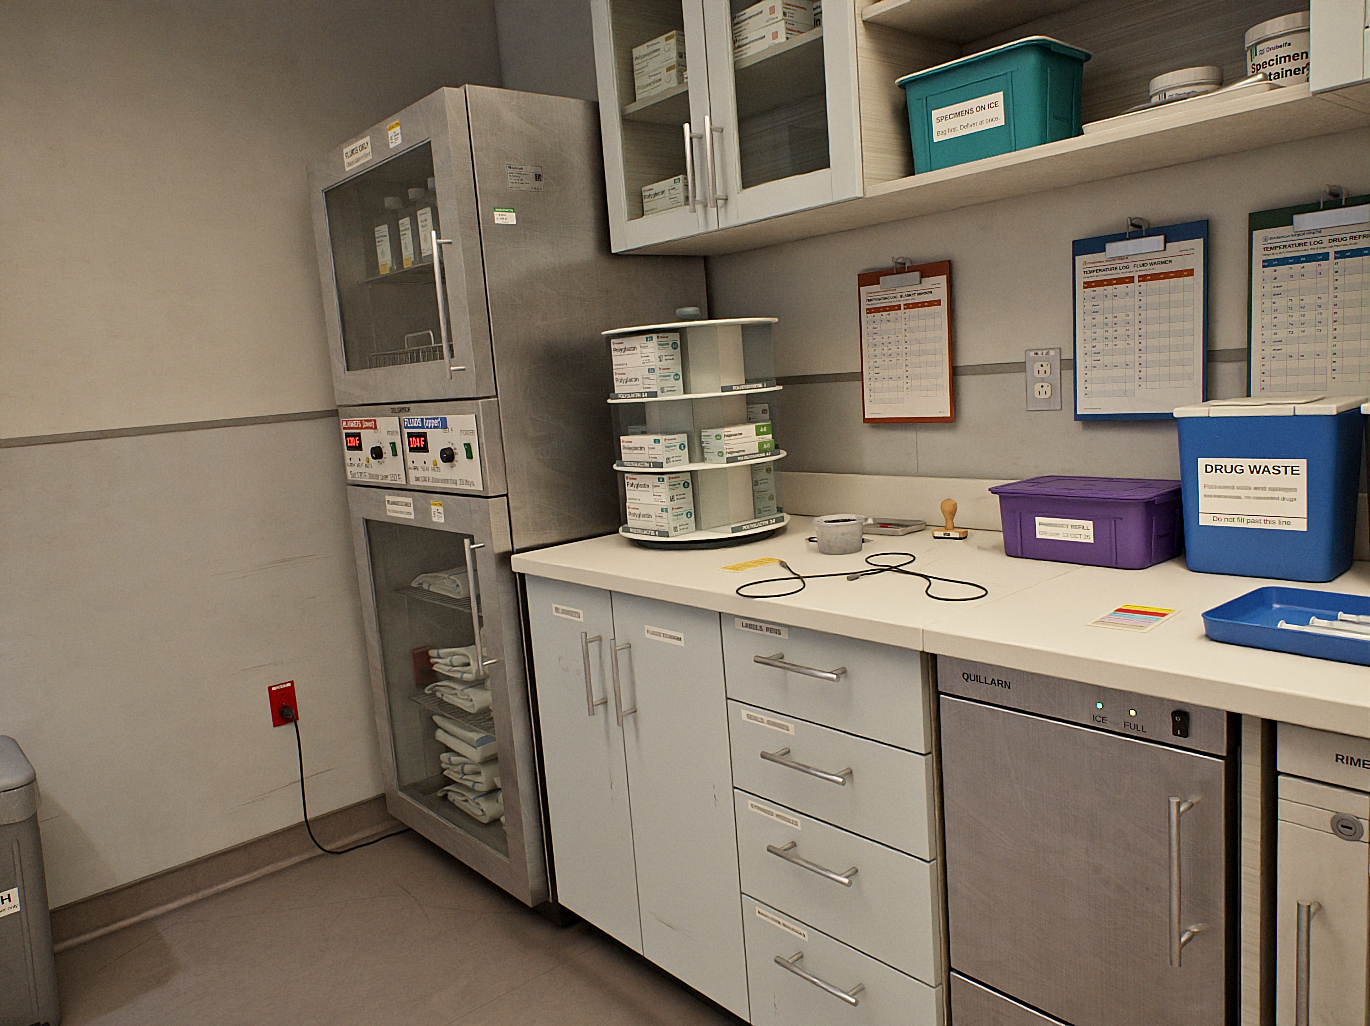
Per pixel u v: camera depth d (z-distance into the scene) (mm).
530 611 2155
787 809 1631
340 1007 2108
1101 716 1203
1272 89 1288
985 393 1970
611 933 2104
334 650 2832
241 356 2624
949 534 1914
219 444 2600
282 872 2730
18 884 2026
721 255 2457
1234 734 1109
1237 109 1274
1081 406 1801
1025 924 1331
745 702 1669
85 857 2454
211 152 2548
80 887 2451
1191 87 1480
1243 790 1095
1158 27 1617
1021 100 1566
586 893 2157
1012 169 1558
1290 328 1531
